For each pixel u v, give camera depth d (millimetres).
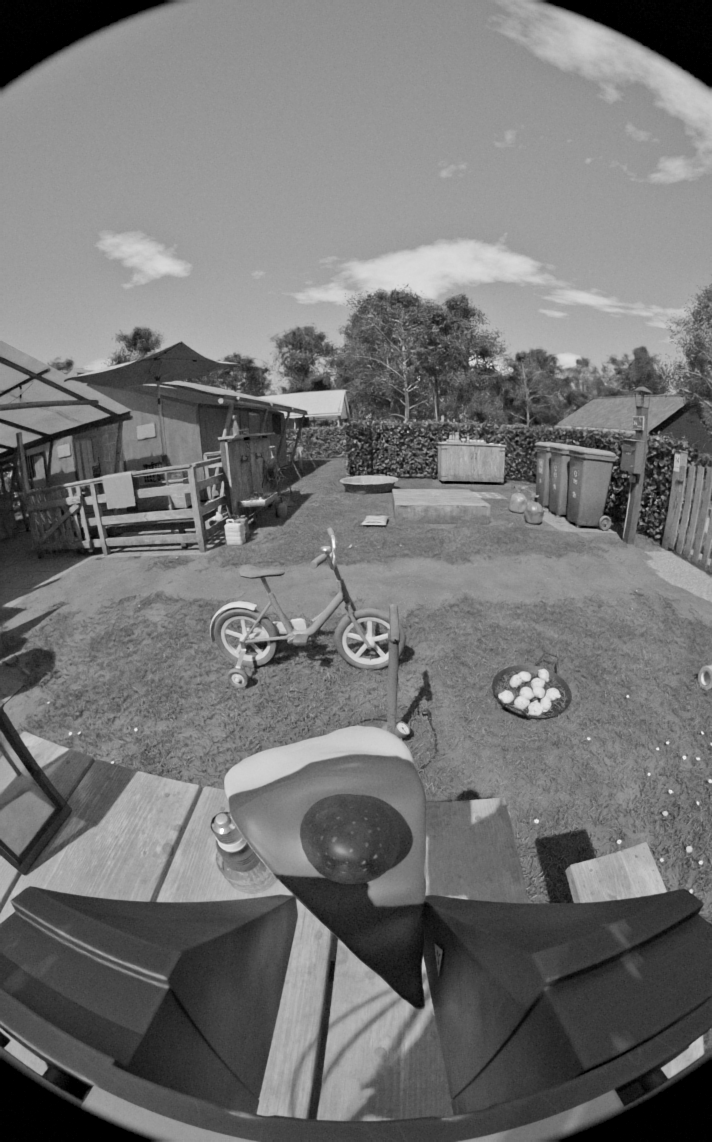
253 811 88
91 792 365
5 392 3507
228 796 101
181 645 2052
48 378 3698
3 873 197
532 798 1051
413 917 71
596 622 2121
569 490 4378
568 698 1495
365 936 67
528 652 1901
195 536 3735
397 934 67
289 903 78
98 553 3995
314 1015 154
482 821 353
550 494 4959
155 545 4148
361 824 64
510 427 7597
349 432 8101
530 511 4403
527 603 2421
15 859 209
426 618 2315
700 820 729
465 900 70
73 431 5645
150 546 4122
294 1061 103
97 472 9207
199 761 1279
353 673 1810
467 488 7004
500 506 5421
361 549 3626
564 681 1592
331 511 5304
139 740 1349
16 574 3425
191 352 3435
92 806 345
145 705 1549
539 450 5202
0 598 2744
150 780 405
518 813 1004
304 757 115
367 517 4583
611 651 1793
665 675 1532
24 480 3563
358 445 7997
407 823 86
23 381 3458
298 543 3889
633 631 1982
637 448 3169
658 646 1787
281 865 77
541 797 1038
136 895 247
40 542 3830
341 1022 148
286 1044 121
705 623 1914
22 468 3499
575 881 442
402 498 4833
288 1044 121
